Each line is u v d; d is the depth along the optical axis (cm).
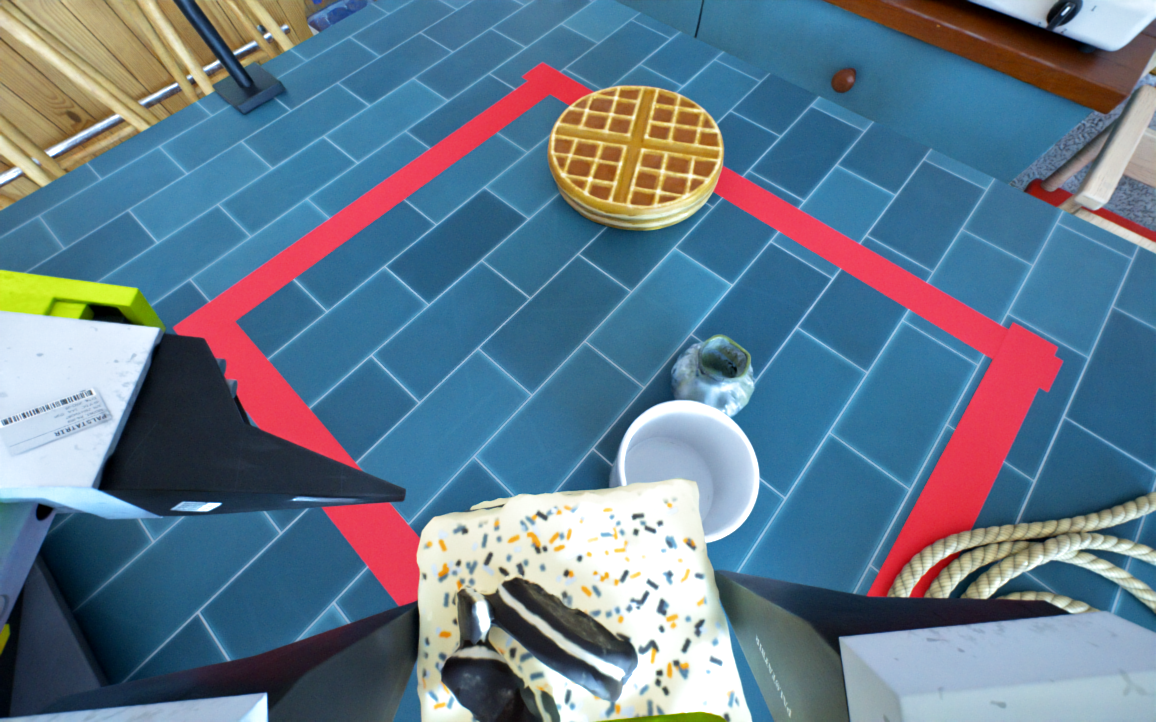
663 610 10.5
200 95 168.4
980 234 41.7
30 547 9.2
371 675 8.4
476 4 59.7
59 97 142.1
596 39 55.8
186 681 6.7
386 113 50.8
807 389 35.6
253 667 7.1
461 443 34.3
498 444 34.3
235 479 10.0
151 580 30.7
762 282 40.0
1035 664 5.1
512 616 9.6
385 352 37.8
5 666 26.1
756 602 8.8
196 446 9.8
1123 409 34.4
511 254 41.9
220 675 6.8
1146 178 73.4
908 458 33.1
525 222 43.5
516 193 45.2
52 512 9.8
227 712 5.5
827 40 69.1
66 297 10.6
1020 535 29.9
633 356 37.2
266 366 37.5
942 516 31.3
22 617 27.6
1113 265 39.9
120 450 9.2
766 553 30.6
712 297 39.4
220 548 31.5
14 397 8.7
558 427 34.7
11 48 129.4
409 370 37.1
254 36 142.0
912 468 32.8
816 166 45.9
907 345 37.0
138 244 43.4
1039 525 30.1
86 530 32.2
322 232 43.5
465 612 9.7
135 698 6.3
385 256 42.1
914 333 37.5
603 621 10.3
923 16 58.7
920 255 40.9
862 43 66.3
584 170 41.3
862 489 32.3
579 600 10.5
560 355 37.4
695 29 82.4
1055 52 54.7
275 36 125.5
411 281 40.9
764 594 8.7
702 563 10.9
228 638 29.2
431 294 40.2
